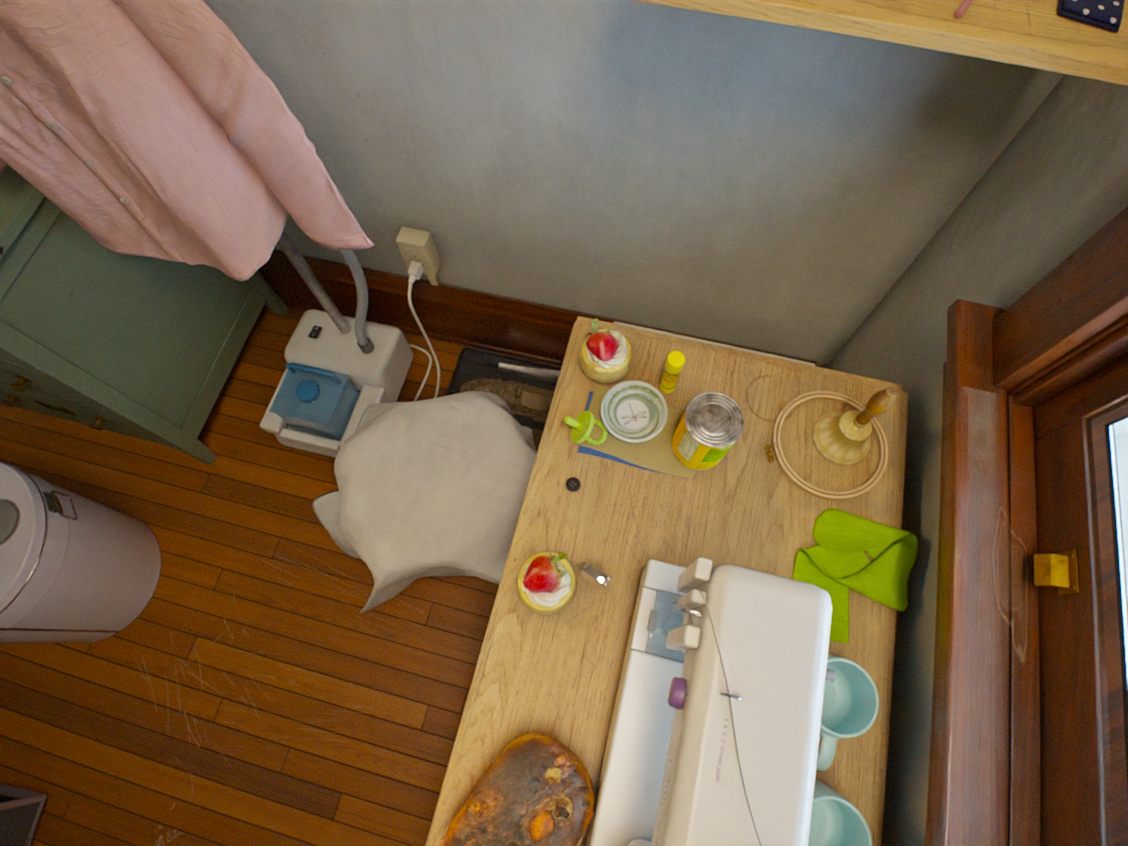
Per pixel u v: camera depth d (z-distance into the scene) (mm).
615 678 758
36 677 1468
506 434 1184
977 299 823
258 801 1364
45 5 585
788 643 499
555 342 1656
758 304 1309
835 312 1267
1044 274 684
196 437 1583
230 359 1647
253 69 646
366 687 1453
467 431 1178
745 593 515
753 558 810
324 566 1562
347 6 887
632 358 925
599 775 718
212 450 1686
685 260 1236
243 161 841
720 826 451
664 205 1108
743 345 1473
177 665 1476
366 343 1526
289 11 918
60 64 632
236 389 1755
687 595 542
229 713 1434
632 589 798
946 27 521
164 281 1371
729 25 778
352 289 1664
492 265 1426
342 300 1741
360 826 1344
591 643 774
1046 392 661
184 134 752
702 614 524
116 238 968
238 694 1450
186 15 593
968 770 561
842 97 829
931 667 734
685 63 842
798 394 898
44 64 651
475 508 1124
